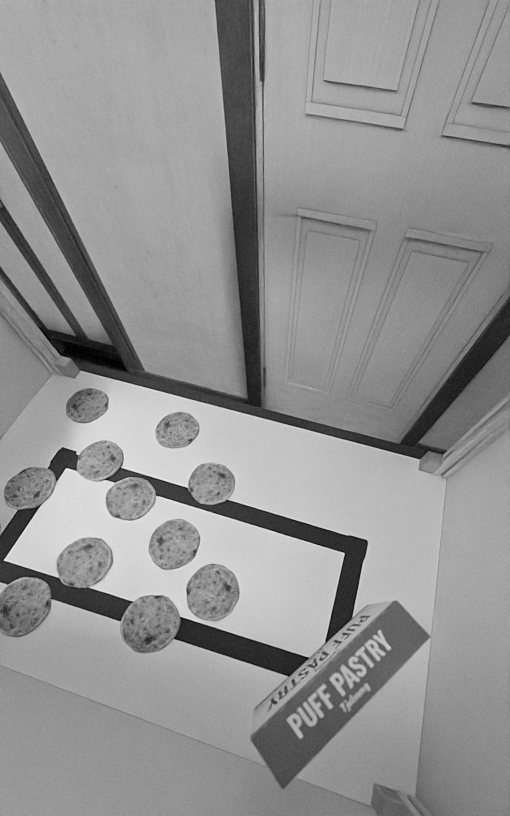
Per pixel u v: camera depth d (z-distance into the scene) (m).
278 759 0.243
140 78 0.612
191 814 0.210
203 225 0.819
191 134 0.664
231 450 0.463
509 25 0.451
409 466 0.457
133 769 0.238
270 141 0.638
